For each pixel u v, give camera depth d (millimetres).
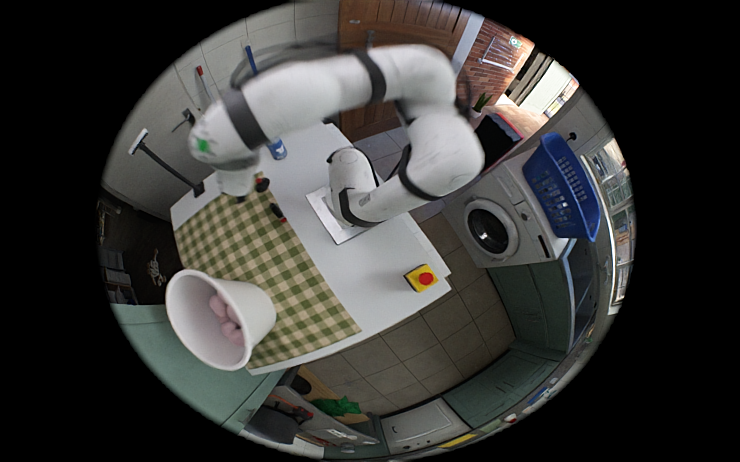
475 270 1489
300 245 610
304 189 657
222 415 149
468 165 190
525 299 1048
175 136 620
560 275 693
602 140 284
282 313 555
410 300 592
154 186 783
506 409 395
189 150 807
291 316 555
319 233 625
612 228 469
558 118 556
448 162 192
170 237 1377
